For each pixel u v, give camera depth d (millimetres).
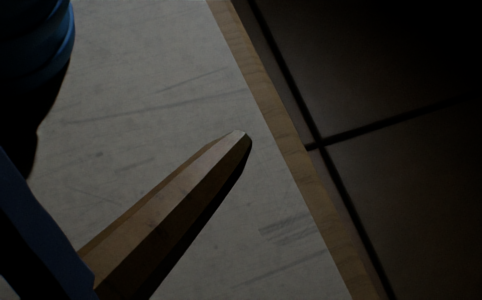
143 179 482
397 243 1301
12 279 274
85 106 499
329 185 1335
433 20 1478
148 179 482
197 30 525
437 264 1291
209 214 354
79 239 465
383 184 1341
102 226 469
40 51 484
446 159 1366
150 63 513
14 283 275
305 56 1430
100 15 526
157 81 509
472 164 1366
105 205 474
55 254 277
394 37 1458
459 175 1356
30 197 273
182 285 458
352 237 1301
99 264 325
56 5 465
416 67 1435
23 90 493
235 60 519
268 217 477
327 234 476
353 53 1439
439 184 1347
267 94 510
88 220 470
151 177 483
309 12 1468
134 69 511
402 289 1271
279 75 1411
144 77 509
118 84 506
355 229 1307
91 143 489
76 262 289
